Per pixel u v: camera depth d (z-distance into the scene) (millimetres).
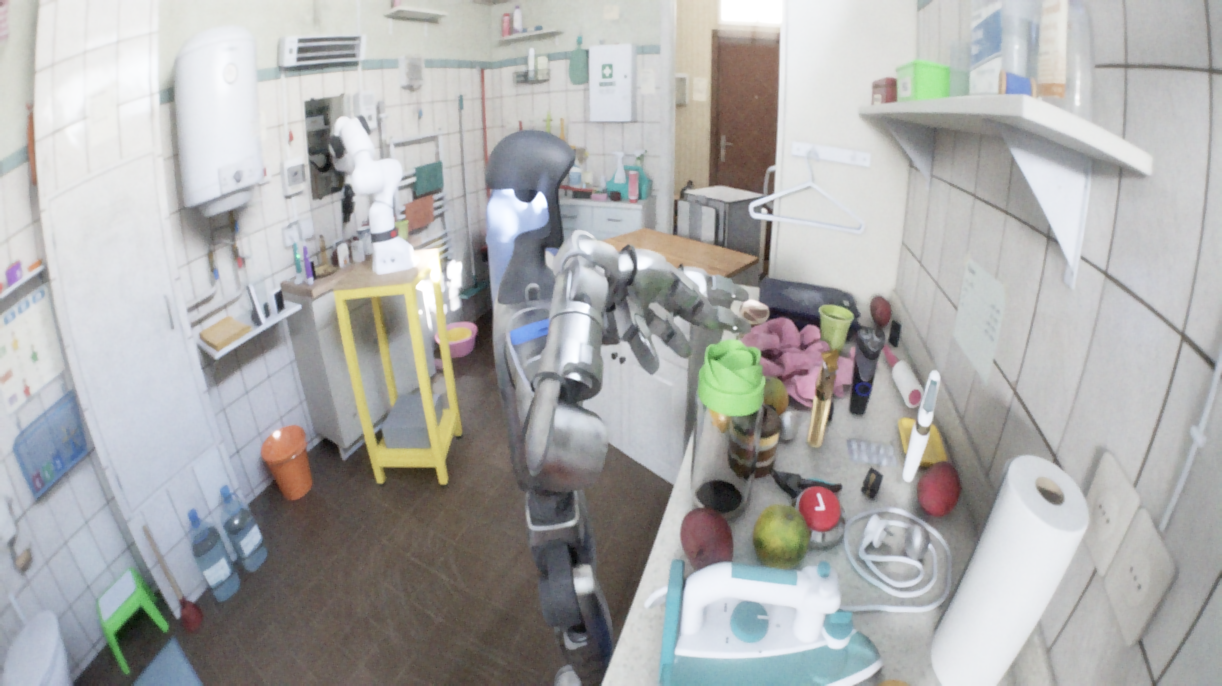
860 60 1125
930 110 519
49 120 425
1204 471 120
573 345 426
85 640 622
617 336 928
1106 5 228
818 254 1366
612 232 3050
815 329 1029
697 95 4647
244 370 1695
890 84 879
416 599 1475
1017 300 530
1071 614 280
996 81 386
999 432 553
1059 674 266
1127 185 250
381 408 2296
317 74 1867
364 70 2175
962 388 727
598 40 3002
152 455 1028
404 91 2521
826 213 1316
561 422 398
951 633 372
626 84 2918
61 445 637
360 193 1596
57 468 615
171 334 1119
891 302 1288
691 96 4674
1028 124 289
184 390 1190
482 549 1715
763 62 4302
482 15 3100
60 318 600
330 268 1905
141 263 954
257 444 1784
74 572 650
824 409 742
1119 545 221
